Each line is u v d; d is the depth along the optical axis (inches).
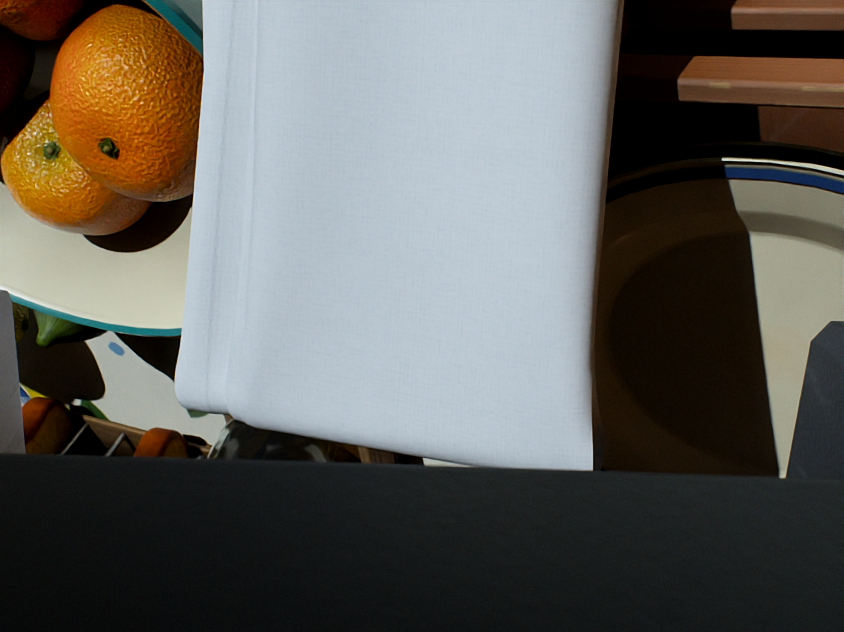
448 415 12.06
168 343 24.08
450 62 11.21
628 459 18.53
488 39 10.93
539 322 11.30
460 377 11.90
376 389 12.32
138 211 18.48
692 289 15.94
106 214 17.91
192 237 13.04
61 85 15.55
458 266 11.64
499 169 11.15
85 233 18.50
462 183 11.42
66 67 15.49
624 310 16.75
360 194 11.81
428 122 11.45
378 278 12.00
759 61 12.03
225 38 12.60
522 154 10.97
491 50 10.94
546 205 10.98
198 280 13.07
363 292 12.09
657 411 17.99
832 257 14.63
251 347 12.62
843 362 3.92
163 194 16.27
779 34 13.51
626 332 17.05
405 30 11.31
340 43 11.43
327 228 11.97
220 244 13.00
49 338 21.77
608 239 15.47
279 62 11.61
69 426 27.28
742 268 15.33
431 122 11.43
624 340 17.18
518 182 11.06
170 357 24.44
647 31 14.17
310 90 11.59
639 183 14.39
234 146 12.81
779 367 16.31
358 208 11.85
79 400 27.41
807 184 13.46
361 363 12.31
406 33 11.31
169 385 25.26
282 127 11.76
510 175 11.09
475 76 11.10
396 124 11.55
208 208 12.91
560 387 11.41
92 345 25.39
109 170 15.93
